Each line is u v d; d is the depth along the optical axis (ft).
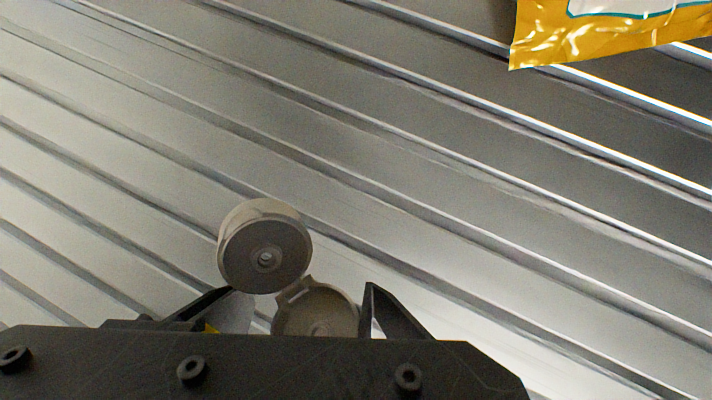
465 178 0.598
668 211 0.545
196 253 0.675
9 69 0.775
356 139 0.632
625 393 0.544
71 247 0.723
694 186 0.543
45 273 0.731
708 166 0.538
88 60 0.782
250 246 0.369
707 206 0.569
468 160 0.602
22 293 0.748
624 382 0.548
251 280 0.385
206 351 0.182
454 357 0.169
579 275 0.565
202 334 0.194
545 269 0.608
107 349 0.187
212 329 0.327
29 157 0.750
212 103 0.682
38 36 0.809
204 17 0.693
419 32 0.621
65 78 0.743
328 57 0.647
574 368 0.558
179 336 0.193
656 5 0.472
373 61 0.641
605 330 0.553
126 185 0.751
